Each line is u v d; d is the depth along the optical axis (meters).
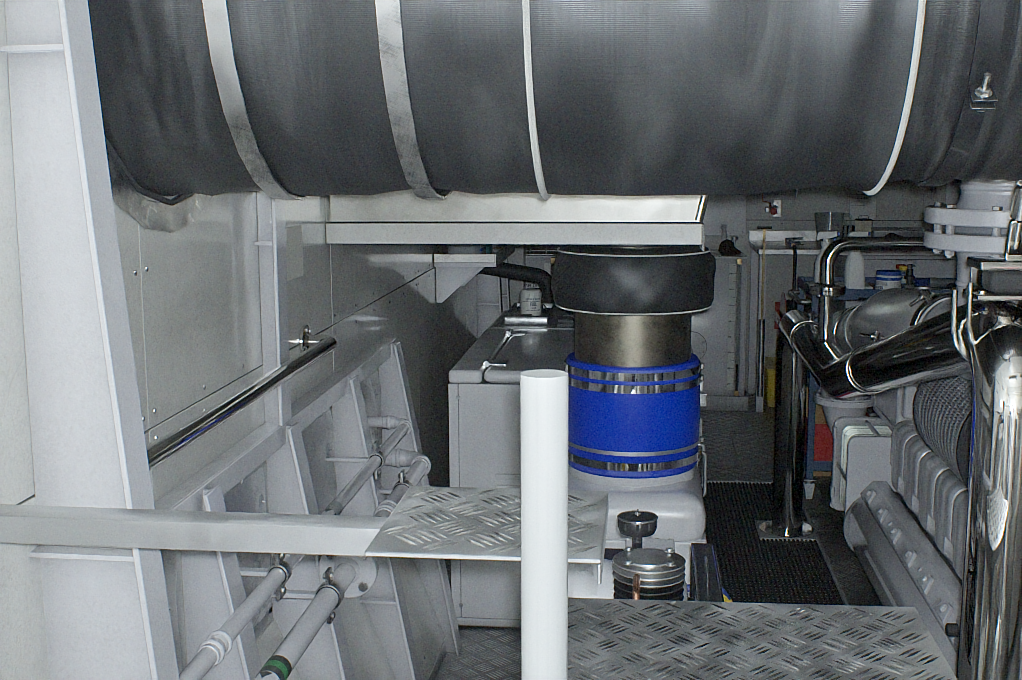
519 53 1.545
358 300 3.242
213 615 2.008
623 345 3.033
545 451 1.073
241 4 1.548
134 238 1.803
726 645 1.599
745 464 5.699
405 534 1.203
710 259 3.061
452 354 4.863
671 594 2.020
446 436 4.735
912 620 1.675
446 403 4.727
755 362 7.327
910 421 3.848
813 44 1.511
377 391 3.373
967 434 2.796
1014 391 1.797
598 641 1.617
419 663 3.270
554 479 1.079
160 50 1.589
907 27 1.485
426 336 4.273
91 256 1.423
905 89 1.533
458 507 1.294
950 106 1.561
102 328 1.435
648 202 2.807
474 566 3.730
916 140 1.621
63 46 1.390
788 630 1.647
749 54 1.520
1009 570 1.831
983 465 1.836
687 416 3.083
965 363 2.020
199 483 1.995
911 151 1.644
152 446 1.698
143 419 1.838
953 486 3.150
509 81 1.573
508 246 4.766
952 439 2.870
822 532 4.679
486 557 1.143
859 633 1.630
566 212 2.831
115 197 1.726
